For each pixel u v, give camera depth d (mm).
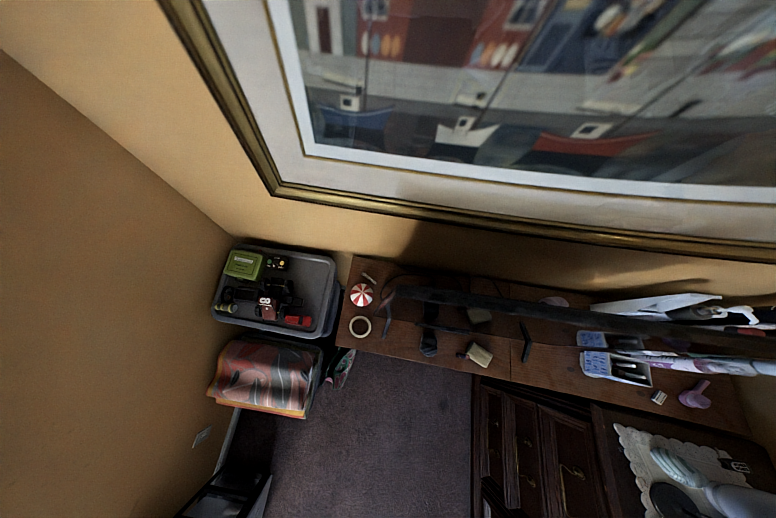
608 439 760
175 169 619
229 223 910
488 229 556
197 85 378
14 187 433
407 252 855
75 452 609
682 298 703
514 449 1122
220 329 1104
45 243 477
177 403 916
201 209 833
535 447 1010
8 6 349
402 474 1380
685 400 787
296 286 940
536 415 1012
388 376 1535
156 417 829
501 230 549
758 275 630
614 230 503
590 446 797
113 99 445
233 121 388
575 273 774
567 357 834
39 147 453
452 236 680
